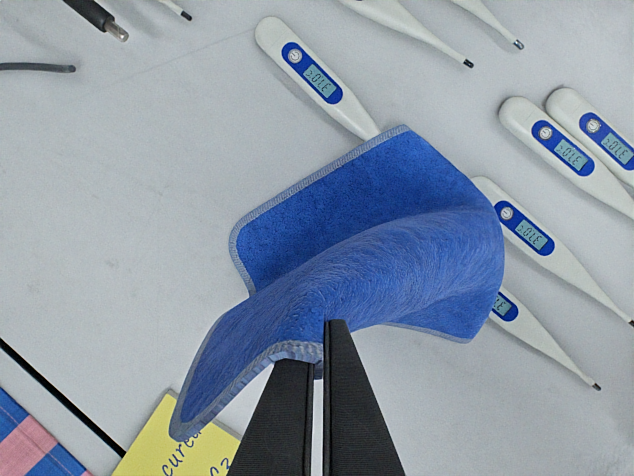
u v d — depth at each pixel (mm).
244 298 310
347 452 94
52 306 312
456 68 295
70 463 319
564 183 301
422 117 298
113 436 320
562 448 317
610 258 305
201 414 124
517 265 306
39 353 315
